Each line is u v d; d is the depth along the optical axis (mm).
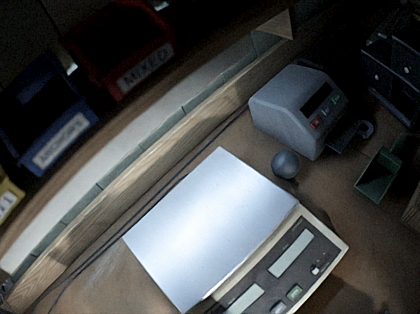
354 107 590
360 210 449
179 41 313
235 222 424
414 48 368
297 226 416
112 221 583
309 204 491
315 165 535
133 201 600
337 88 512
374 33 657
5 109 253
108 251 548
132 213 592
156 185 620
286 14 382
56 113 291
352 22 813
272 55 673
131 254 530
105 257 540
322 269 381
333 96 504
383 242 397
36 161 227
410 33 391
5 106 260
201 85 367
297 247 401
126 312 451
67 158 243
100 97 290
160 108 340
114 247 550
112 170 581
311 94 495
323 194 493
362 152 517
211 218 440
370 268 380
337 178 503
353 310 346
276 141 598
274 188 440
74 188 304
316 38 778
